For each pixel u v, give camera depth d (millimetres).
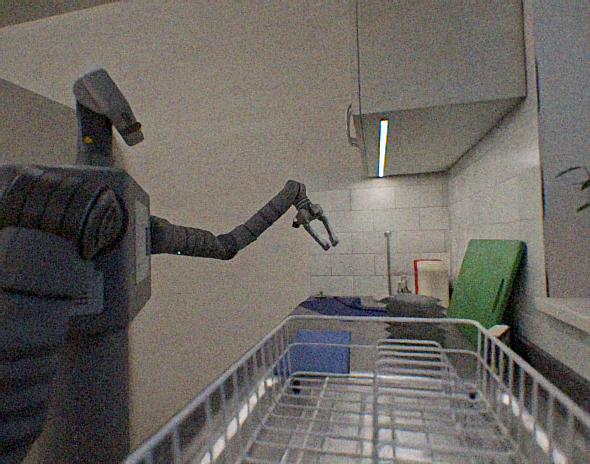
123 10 1784
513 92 653
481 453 245
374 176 1461
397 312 795
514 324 748
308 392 561
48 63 1893
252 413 497
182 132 1685
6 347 362
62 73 1868
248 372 644
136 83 1754
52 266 382
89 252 423
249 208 1592
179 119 1690
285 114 1561
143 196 710
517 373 604
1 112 1272
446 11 685
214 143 1642
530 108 637
